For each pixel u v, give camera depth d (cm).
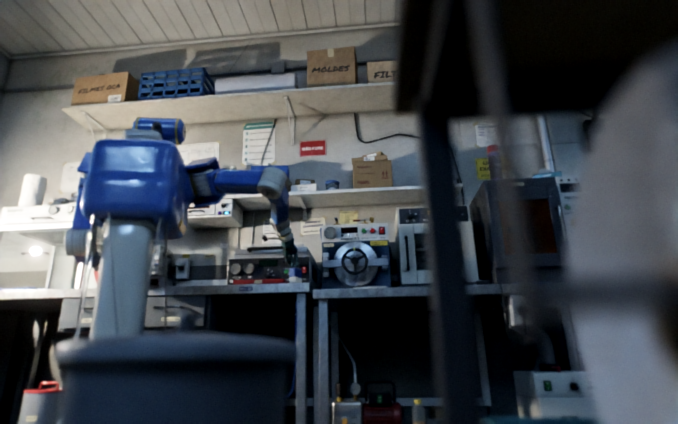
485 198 217.1
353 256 213.2
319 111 292.0
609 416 33.7
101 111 289.2
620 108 30.3
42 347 269.1
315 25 313.9
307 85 276.6
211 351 66.4
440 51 47.9
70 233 159.6
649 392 28.7
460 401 48.2
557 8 47.7
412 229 224.4
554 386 185.1
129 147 162.5
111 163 159.9
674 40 52.8
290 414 241.6
